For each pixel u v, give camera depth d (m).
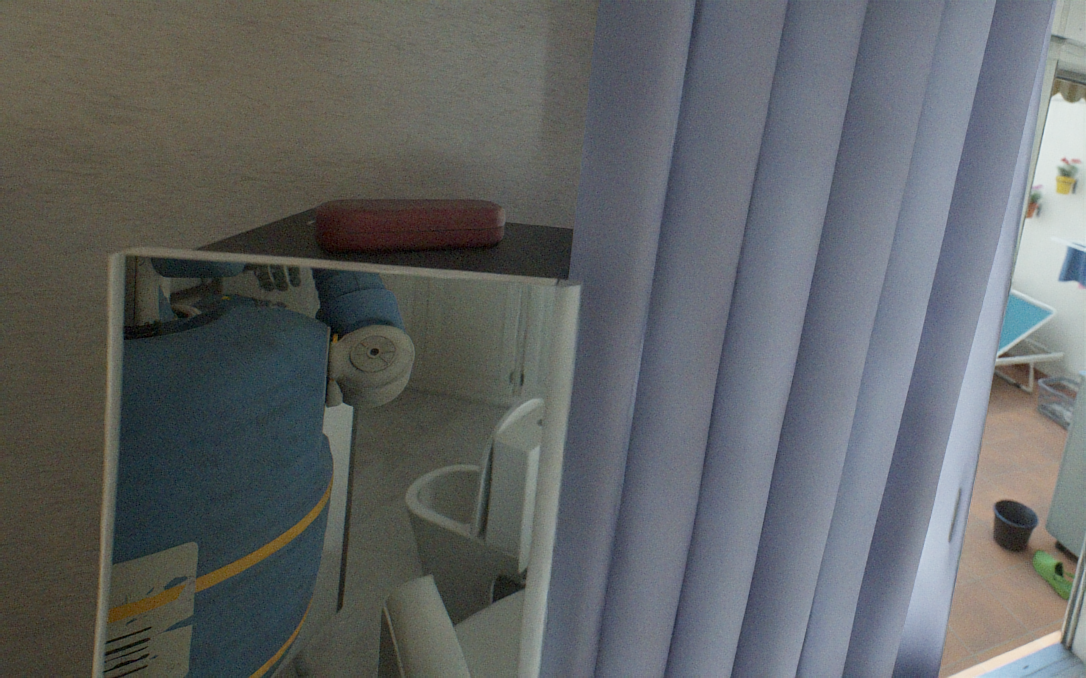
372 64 0.864
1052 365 5.062
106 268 0.785
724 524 0.796
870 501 0.913
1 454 0.782
